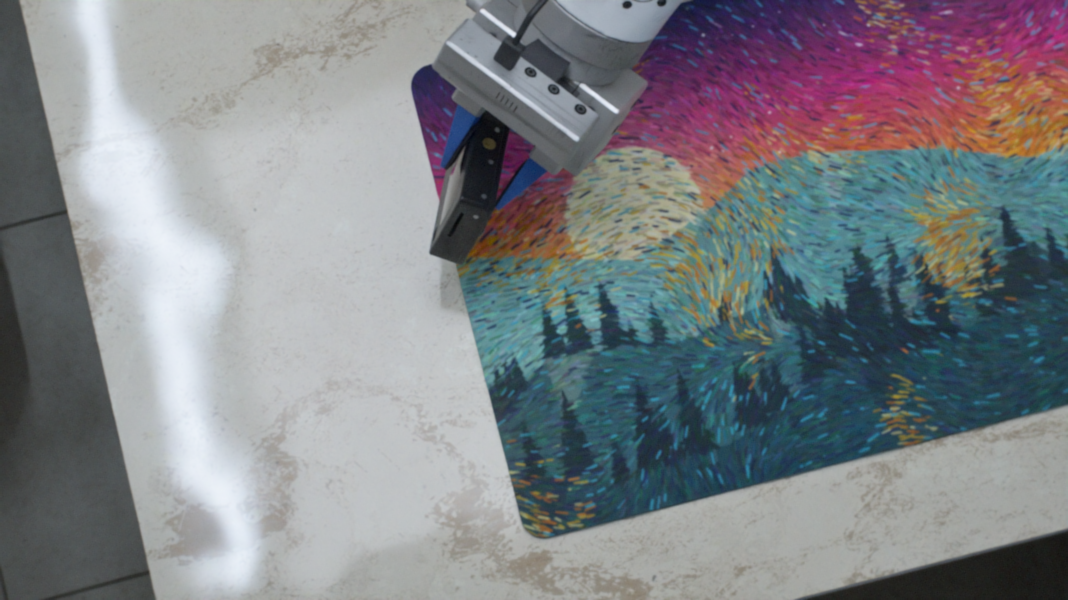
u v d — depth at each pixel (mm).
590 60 1532
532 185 1719
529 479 1680
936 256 1712
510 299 1704
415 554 1674
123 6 1745
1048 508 1683
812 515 1681
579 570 1673
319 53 1740
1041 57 1739
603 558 1674
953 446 1691
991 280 1709
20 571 2418
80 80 1734
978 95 1734
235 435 1688
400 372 1697
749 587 1672
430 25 1744
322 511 1679
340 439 1688
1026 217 1718
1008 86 1735
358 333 1702
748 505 1682
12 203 2488
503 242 1711
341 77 1736
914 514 1682
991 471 1688
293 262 1711
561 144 1494
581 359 1696
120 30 1742
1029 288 1708
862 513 1682
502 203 1619
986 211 1718
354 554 1674
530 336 1699
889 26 1743
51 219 2485
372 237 1715
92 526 2427
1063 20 1745
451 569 1672
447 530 1677
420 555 1674
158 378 1695
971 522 1681
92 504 2431
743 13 1744
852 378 1695
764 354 1698
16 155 2497
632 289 1706
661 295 1705
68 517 2429
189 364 1697
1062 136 1729
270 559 1672
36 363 2457
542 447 1685
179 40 1741
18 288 2471
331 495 1681
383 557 1673
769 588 1672
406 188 1722
